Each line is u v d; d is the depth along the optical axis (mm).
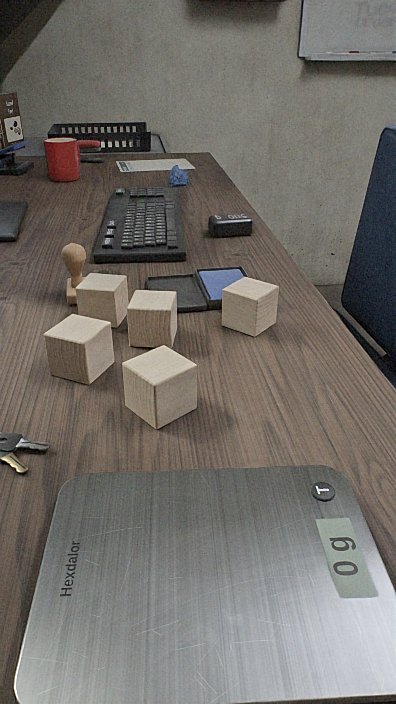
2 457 435
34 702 261
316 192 2359
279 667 276
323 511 368
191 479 395
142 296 603
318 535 350
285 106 2157
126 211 1030
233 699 263
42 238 936
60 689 266
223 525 357
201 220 1034
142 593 313
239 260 844
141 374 461
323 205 2394
